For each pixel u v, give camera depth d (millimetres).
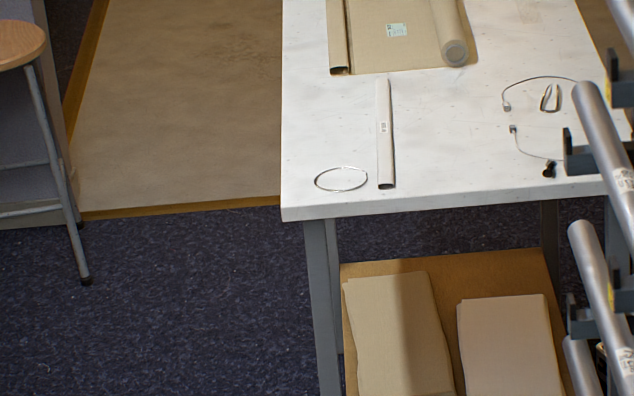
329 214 2729
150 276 4356
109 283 4341
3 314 4244
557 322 3559
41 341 4109
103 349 4049
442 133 2922
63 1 6339
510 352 3408
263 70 5554
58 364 4006
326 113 3042
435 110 3013
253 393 3820
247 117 5219
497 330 3491
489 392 3283
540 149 2831
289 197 2750
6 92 4500
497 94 3053
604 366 3702
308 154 2892
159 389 3869
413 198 2719
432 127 2948
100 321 4171
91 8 6243
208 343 4032
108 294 4289
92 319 4183
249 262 4377
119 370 3958
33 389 3916
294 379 3857
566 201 4531
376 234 4455
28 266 4463
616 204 1925
